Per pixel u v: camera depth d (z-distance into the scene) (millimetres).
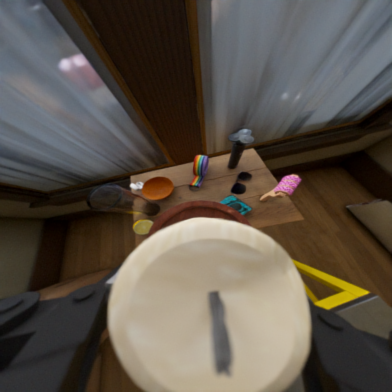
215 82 302
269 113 426
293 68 304
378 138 740
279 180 1044
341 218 866
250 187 414
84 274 949
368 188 907
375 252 765
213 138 495
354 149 836
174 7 171
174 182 464
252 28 228
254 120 444
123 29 181
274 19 222
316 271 425
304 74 323
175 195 441
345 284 332
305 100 404
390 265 731
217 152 593
